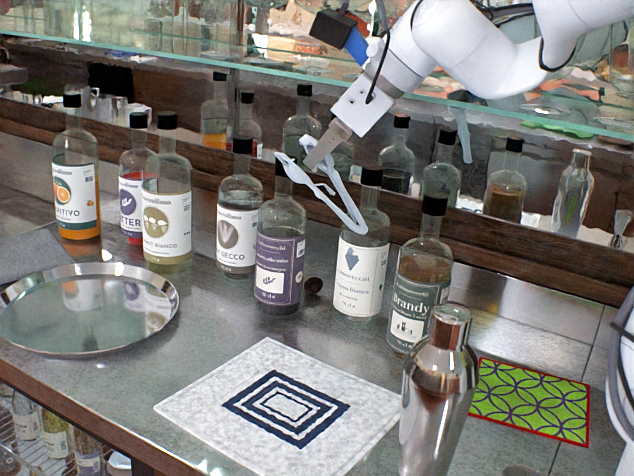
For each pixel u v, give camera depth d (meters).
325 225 1.271
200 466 0.742
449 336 0.666
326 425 0.824
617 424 0.489
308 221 1.289
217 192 1.394
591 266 1.034
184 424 0.803
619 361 0.476
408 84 0.791
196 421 0.811
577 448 0.818
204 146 1.378
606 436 0.844
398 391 0.911
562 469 0.780
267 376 0.914
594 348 1.058
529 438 0.832
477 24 0.681
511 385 0.939
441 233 1.155
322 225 1.274
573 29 0.575
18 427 1.256
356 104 0.804
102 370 0.899
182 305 1.089
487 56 0.694
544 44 0.671
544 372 0.981
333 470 0.749
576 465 0.788
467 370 0.674
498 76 0.709
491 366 0.983
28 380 0.879
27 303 1.044
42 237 1.257
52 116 1.604
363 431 0.819
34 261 1.171
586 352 1.044
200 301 1.107
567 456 0.803
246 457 0.758
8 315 1.004
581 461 0.795
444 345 0.673
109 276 1.158
